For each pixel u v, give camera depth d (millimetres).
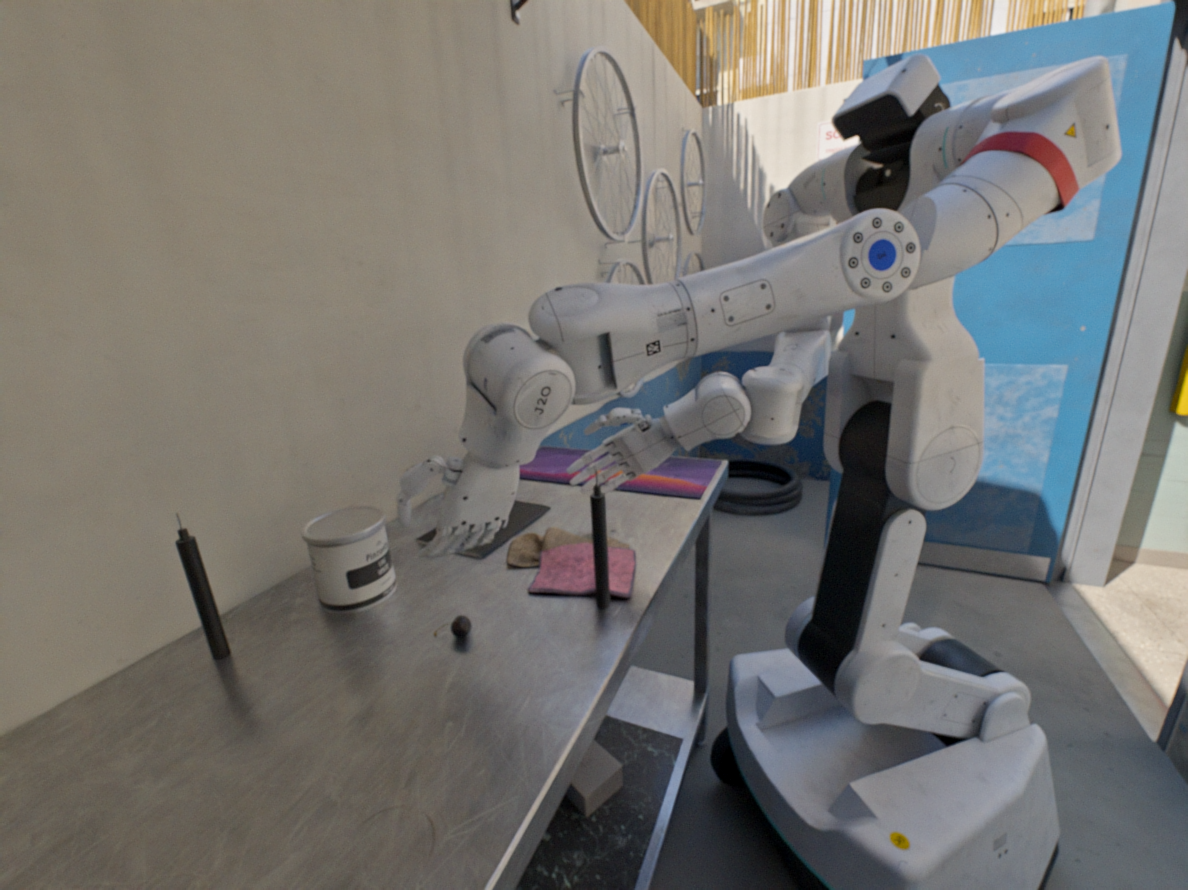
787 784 981
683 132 2676
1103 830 1148
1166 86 1582
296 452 800
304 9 752
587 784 1070
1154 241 1699
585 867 965
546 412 464
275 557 780
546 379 443
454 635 619
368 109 873
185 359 648
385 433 966
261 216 722
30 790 441
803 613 1028
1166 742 1318
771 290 479
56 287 529
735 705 1153
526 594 711
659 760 1184
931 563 2264
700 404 721
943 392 746
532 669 566
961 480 805
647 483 1090
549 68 1406
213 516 693
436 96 1019
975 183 490
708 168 3087
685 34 2737
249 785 441
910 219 525
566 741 471
